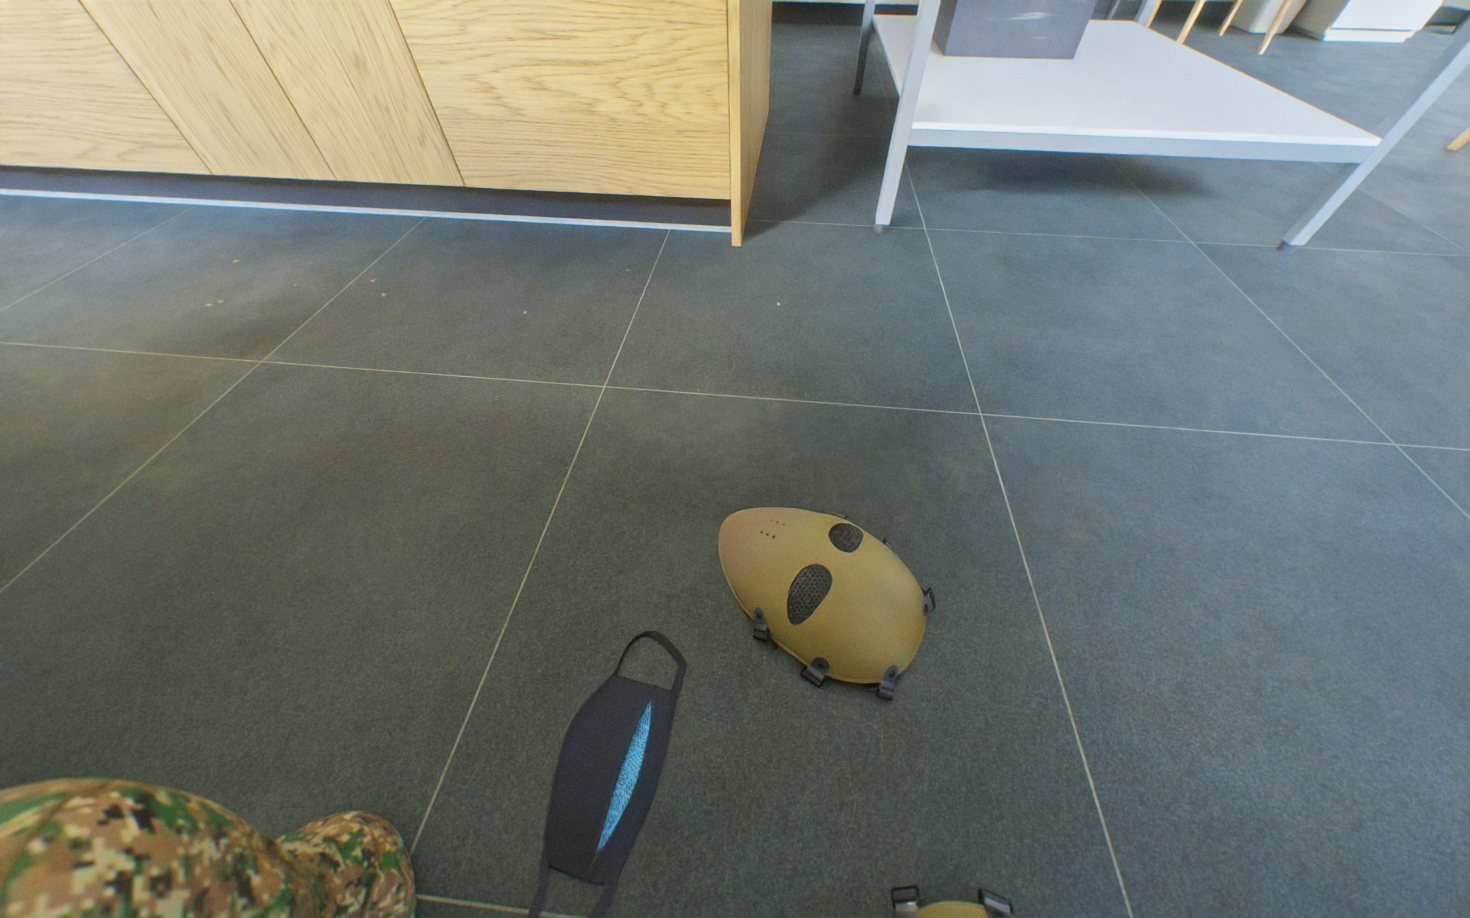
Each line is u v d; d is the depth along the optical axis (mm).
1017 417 758
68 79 977
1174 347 872
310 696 499
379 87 932
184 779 453
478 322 912
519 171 1025
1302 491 670
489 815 436
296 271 1024
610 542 614
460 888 405
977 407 772
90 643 532
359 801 443
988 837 428
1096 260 1067
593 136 960
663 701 493
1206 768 462
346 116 977
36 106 1023
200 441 720
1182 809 441
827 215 1202
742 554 564
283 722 483
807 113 1708
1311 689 507
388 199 1169
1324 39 2498
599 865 410
